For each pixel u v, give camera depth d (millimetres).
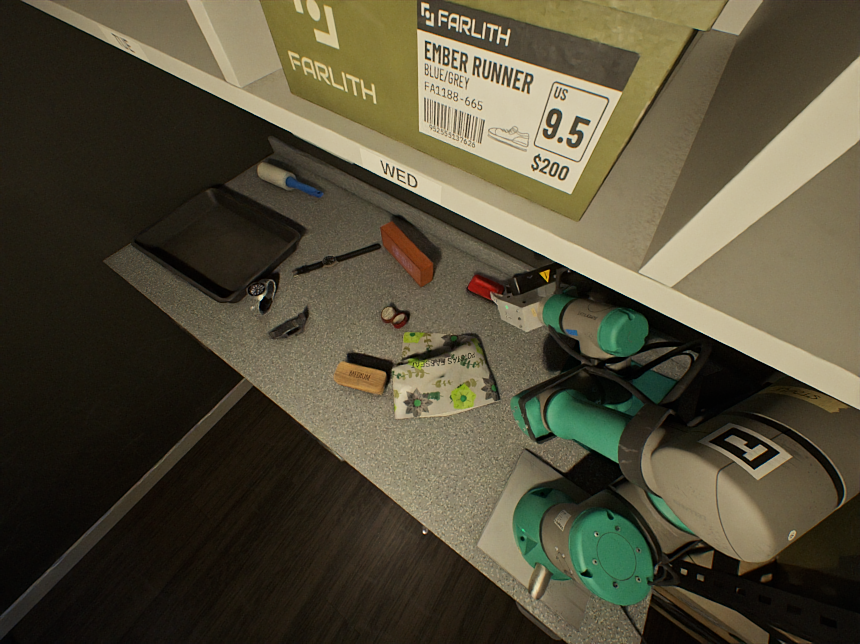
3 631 1072
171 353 1081
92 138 660
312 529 1260
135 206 782
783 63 132
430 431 600
